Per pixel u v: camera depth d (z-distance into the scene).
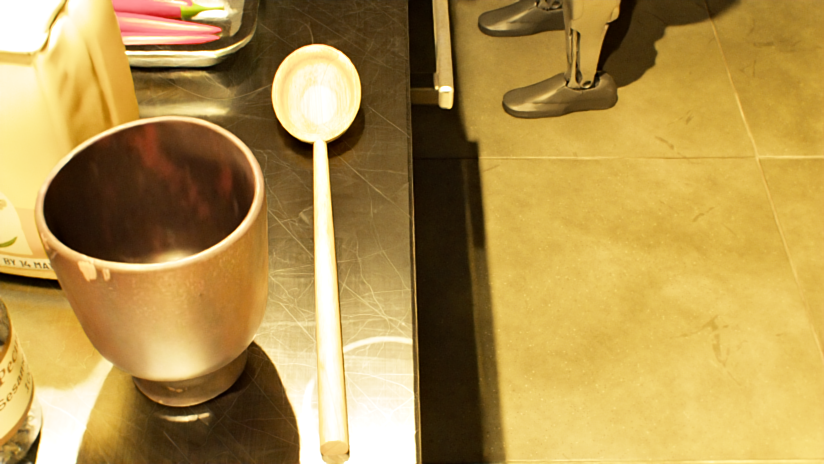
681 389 1.634
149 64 0.728
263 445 0.544
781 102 2.067
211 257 0.467
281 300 0.605
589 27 1.908
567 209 1.877
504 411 1.606
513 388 1.633
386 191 0.662
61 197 0.504
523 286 1.763
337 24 0.770
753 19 2.236
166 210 0.556
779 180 1.928
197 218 0.559
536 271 1.784
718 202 1.892
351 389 0.567
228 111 0.708
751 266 1.796
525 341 1.691
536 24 2.183
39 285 0.611
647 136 2.001
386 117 0.706
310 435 0.548
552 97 2.017
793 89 2.092
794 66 2.138
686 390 1.633
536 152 1.970
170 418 0.554
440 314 1.724
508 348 1.681
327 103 0.704
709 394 1.629
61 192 0.504
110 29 0.567
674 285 1.768
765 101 2.068
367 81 0.729
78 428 0.550
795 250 1.820
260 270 0.506
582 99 2.024
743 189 1.913
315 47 0.711
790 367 1.663
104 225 0.540
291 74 0.708
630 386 1.637
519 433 1.581
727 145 1.987
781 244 1.828
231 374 0.560
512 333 1.700
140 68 0.736
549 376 1.648
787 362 1.669
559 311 1.730
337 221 0.645
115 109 0.581
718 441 1.575
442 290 1.756
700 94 2.080
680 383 1.641
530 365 1.661
